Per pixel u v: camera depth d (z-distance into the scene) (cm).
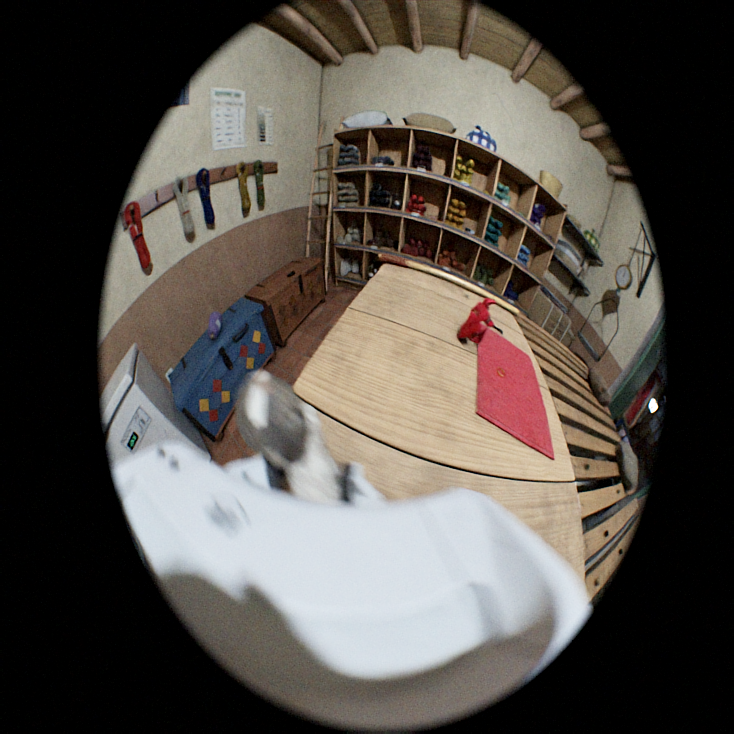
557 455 15.2
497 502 13.0
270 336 113.8
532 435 18.0
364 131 98.7
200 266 59.9
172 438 28.5
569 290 110.6
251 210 91.3
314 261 157.3
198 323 69.3
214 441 62.7
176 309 45.7
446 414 20.8
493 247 121.8
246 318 85.1
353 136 109.3
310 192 157.8
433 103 76.4
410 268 57.1
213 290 78.7
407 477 15.4
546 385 26.5
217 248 71.2
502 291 144.0
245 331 86.2
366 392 21.8
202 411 53.8
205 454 52.7
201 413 52.9
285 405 5.1
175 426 32.3
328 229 169.4
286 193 123.2
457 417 20.6
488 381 24.9
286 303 125.3
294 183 127.1
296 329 154.6
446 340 31.3
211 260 68.9
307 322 163.3
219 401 68.4
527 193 82.2
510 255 126.9
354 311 33.9
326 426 18.0
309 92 69.2
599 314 63.5
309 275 147.8
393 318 33.8
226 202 63.1
